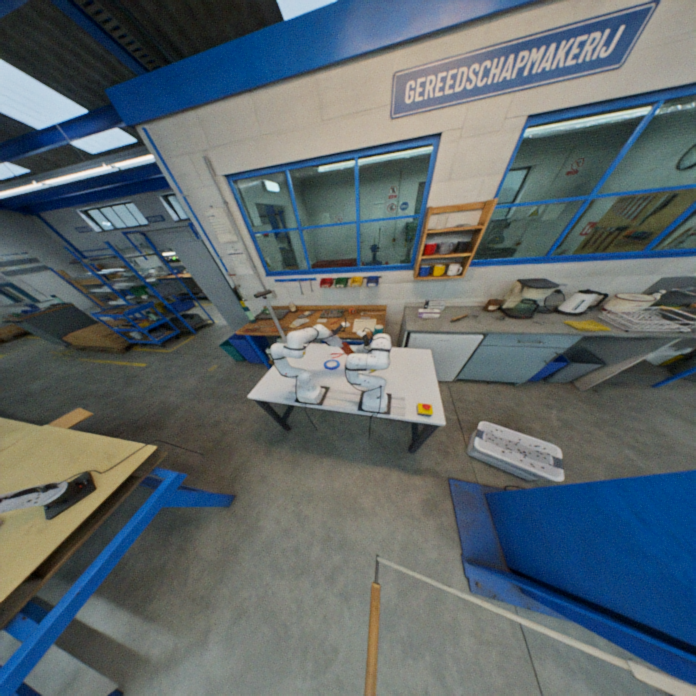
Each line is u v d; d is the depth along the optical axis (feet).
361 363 2.432
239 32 5.575
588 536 2.155
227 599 3.314
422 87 3.222
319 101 3.542
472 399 6.257
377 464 4.889
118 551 2.473
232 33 5.529
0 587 1.935
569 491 2.408
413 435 4.777
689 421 5.048
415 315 5.971
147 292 10.950
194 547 3.908
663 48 2.647
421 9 2.686
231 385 7.942
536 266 4.984
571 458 4.596
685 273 4.544
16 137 8.738
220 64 3.353
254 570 3.567
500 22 2.708
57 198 14.638
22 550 2.162
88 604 3.413
